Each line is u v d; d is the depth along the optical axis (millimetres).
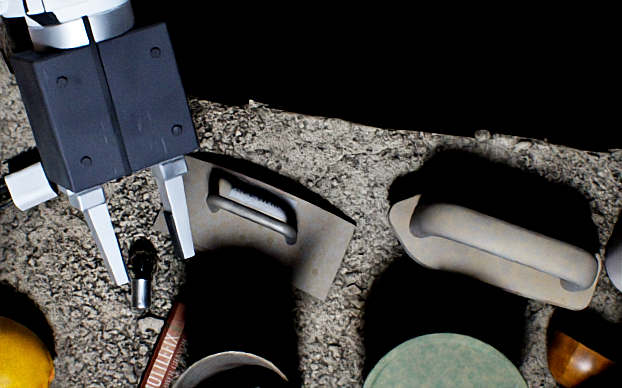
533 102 1927
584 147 1911
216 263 920
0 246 926
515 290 876
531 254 833
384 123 1029
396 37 1955
